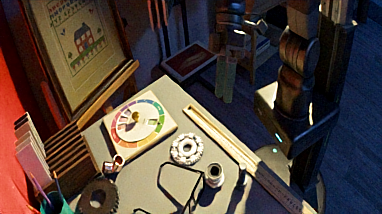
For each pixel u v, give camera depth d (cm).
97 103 117.7
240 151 66.4
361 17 273.9
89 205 60.0
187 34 200.5
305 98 74.8
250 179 60.7
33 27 87.9
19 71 117.6
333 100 82.5
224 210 56.4
